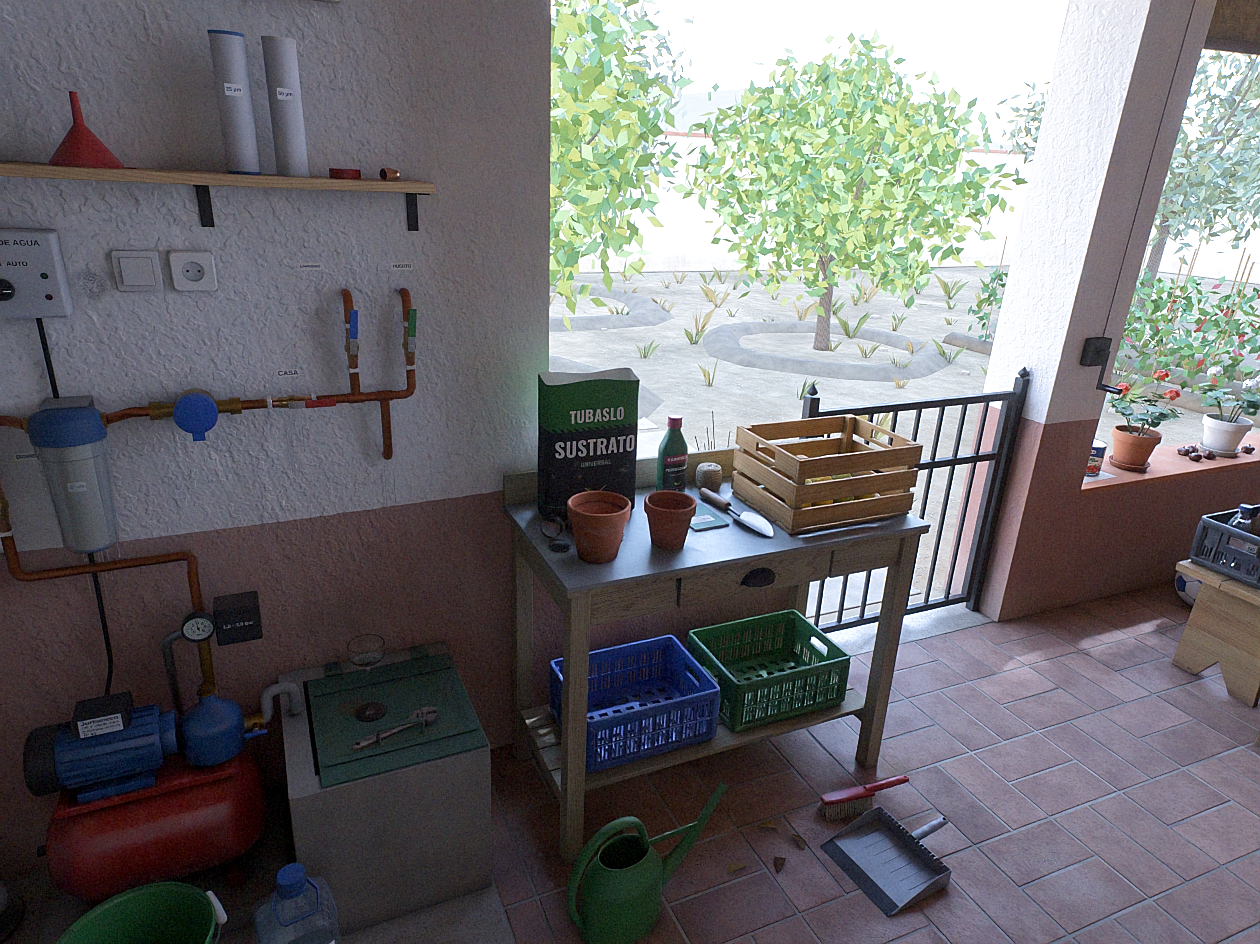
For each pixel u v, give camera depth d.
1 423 1.670
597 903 1.858
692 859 2.155
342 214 1.833
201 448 1.879
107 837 1.783
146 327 1.753
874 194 7.493
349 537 2.096
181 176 1.546
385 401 1.968
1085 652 3.191
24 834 2.018
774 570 2.078
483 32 1.828
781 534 2.116
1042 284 3.012
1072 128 2.849
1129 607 3.546
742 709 2.313
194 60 1.634
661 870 1.941
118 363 1.755
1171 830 2.350
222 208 1.736
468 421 2.121
